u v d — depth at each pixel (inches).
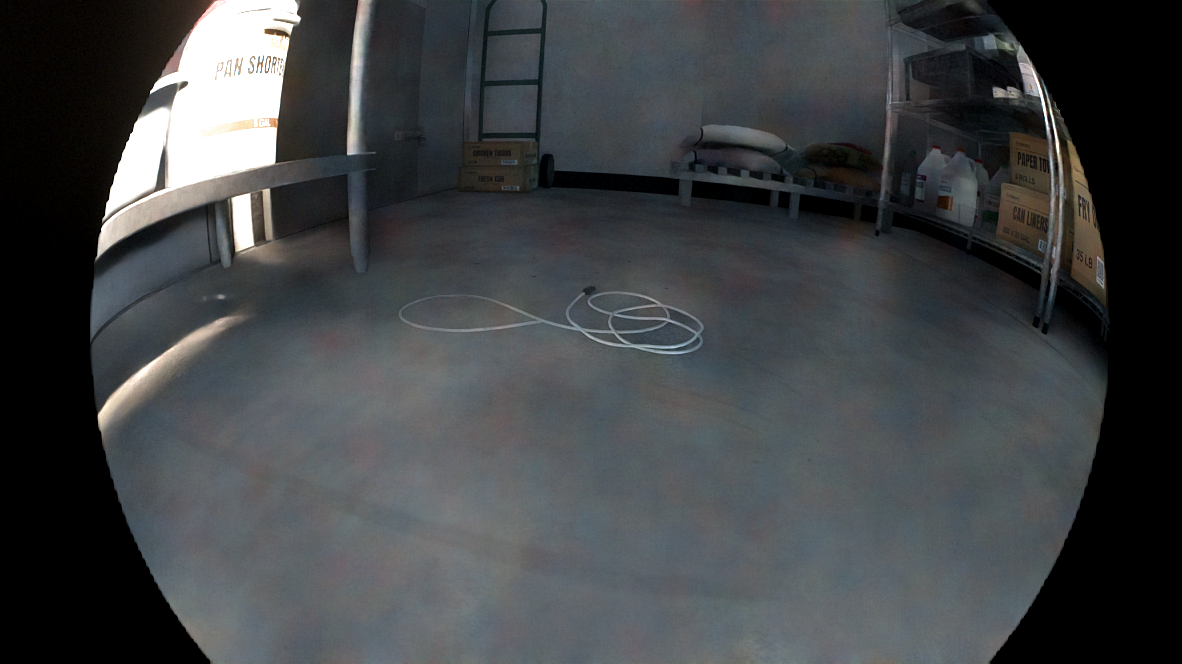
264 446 14.06
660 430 17.39
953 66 47.05
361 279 33.56
